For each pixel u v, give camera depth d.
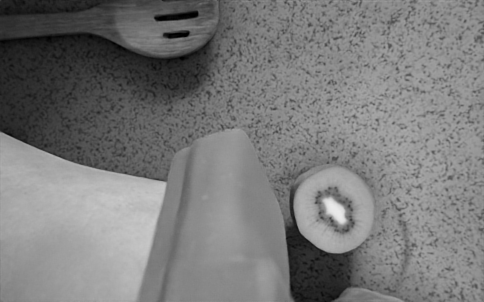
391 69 0.314
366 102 0.321
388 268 0.331
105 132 0.386
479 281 0.315
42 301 0.075
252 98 0.345
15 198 0.089
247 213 0.062
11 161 0.098
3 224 0.085
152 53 0.347
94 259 0.078
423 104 0.311
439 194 0.315
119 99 0.379
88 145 0.393
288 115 0.339
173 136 0.368
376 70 0.317
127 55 0.371
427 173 0.316
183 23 0.343
